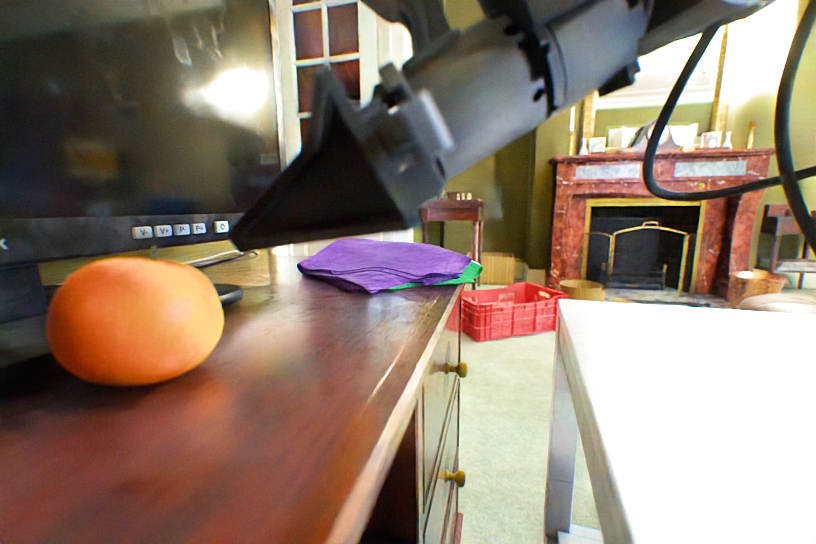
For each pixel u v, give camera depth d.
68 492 0.120
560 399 0.520
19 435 0.150
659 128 0.267
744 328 0.397
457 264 0.468
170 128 0.351
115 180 0.302
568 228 3.050
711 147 2.582
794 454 0.196
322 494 0.118
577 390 0.317
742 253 2.694
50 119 0.257
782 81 0.252
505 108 0.161
